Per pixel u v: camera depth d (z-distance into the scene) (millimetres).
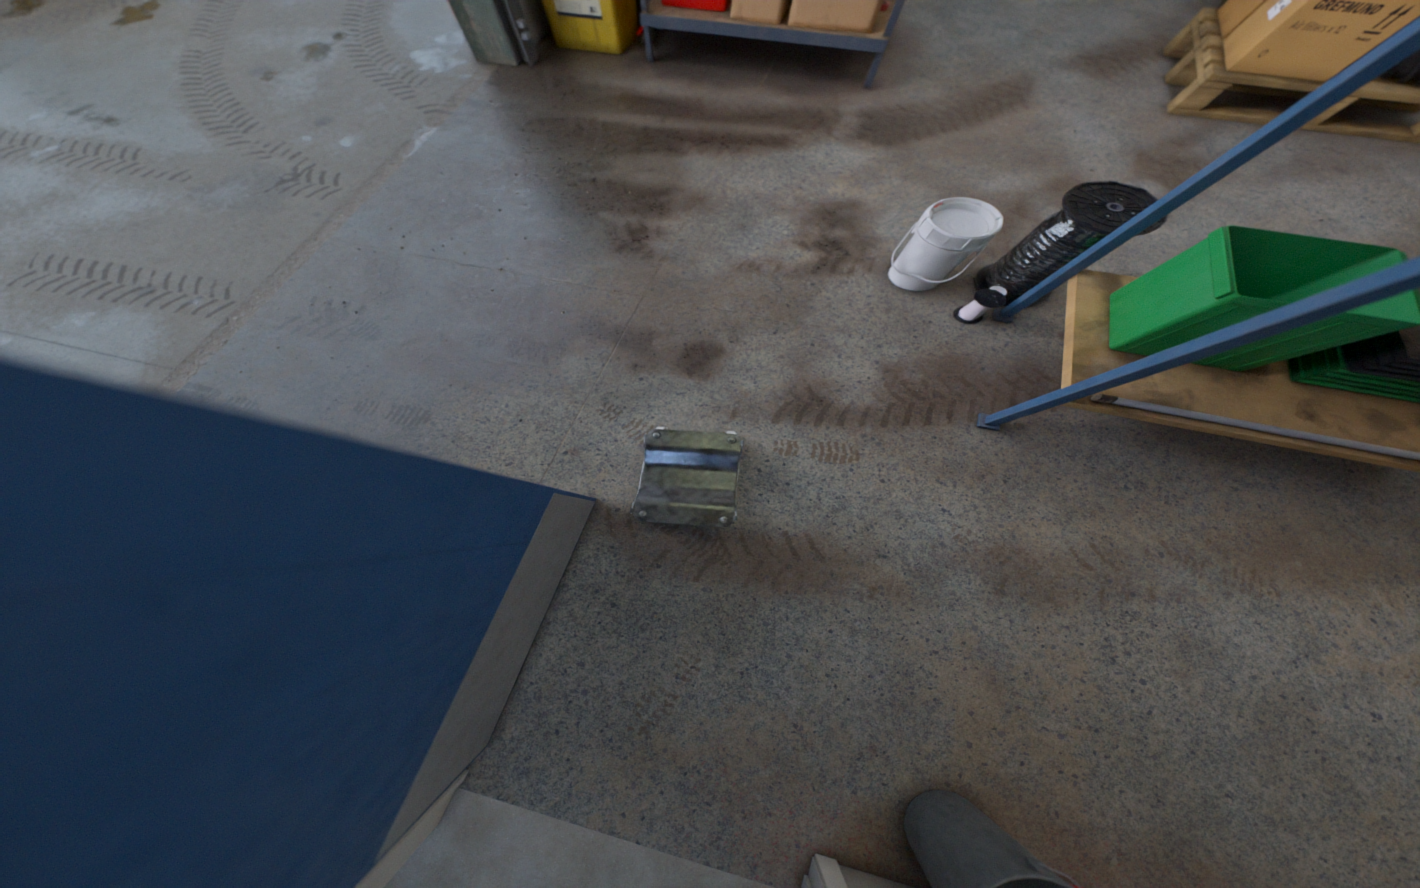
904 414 1074
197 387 1132
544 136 1528
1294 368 854
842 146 1486
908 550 943
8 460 152
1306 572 914
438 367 1147
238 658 261
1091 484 997
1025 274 1095
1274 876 723
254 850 325
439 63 1720
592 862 741
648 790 780
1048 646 864
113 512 183
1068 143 1477
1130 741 800
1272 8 1322
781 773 787
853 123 1536
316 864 408
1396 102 1513
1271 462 1012
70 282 1283
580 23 1643
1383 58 521
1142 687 834
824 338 1168
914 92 1604
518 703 837
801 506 985
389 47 1771
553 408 1094
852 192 1394
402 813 549
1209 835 745
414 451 1051
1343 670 841
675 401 1097
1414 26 497
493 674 706
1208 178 702
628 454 1041
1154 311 808
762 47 1737
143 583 202
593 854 745
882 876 729
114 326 1215
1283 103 1550
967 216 1050
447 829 761
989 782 778
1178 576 914
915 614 891
